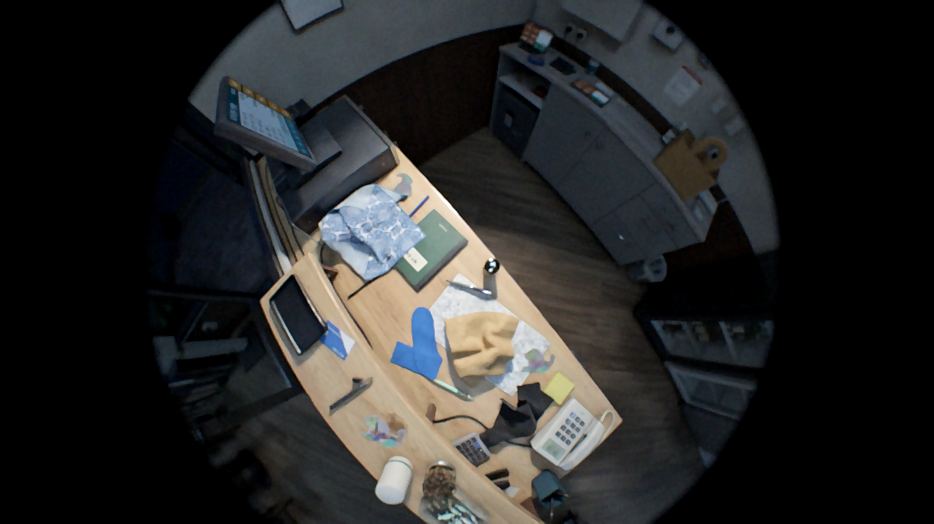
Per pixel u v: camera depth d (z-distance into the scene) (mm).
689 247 1114
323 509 1078
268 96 547
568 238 1616
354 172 551
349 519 1073
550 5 752
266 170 670
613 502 1103
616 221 1261
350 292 578
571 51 937
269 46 387
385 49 722
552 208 1667
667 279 1359
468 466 352
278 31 363
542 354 544
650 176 848
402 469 312
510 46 990
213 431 499
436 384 531
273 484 1088
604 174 1112
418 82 1019
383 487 261
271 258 523
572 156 1235
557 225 1637
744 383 573
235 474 822
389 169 646
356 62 697
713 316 725
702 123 606
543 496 380
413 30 703
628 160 908
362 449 350
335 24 483
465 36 875
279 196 535
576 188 1403
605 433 487
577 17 716
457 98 1324
